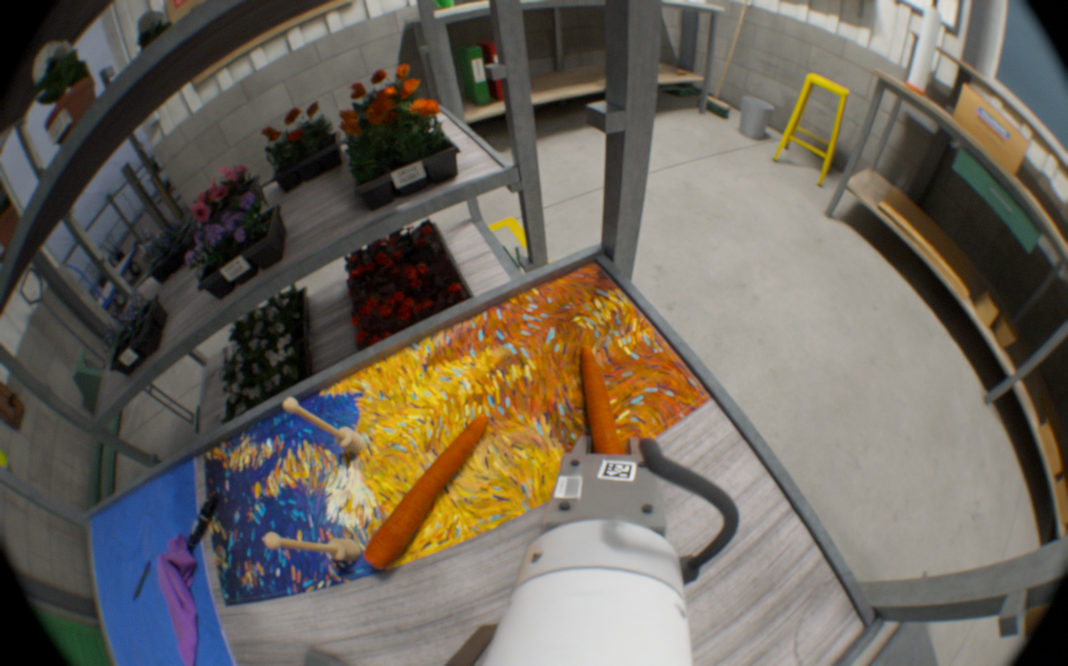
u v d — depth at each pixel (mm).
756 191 1530
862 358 920
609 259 406
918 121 913
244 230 423
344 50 1370
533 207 623
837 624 140
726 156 1757
